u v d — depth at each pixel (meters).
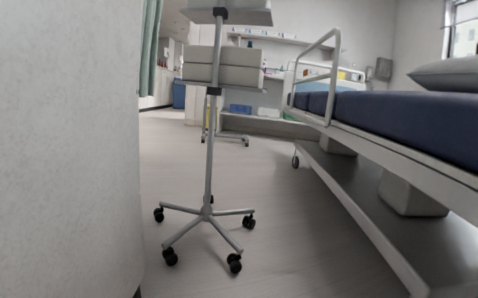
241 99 3.427
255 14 0.748
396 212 0.737
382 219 0.681
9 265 0.163
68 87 0.248
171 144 2.308
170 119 3.998
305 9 3.029
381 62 2.993
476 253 0.465
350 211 0.822
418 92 0.401
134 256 0.490
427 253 0.493
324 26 3.066
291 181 1.671
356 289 0.682
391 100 0.486
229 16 0.801
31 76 0.186
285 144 3.001
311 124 1.179
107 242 0.372
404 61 2.739
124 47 0.370
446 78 0.415
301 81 1.296
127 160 0.434
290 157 2.361
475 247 0.495
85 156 0.300
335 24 3.043
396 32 2.914
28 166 0.195
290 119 3.053
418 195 0.672
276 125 3.485
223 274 0.725
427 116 0.357
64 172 0.257
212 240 0.900
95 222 0.333
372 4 2.906
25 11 0.160
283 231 1.019
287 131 3.494
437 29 2.035
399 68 2.864
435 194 0.320
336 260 0.836
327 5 2.984
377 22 2.966
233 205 1.214
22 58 0.170
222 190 1.384
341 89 2.048
